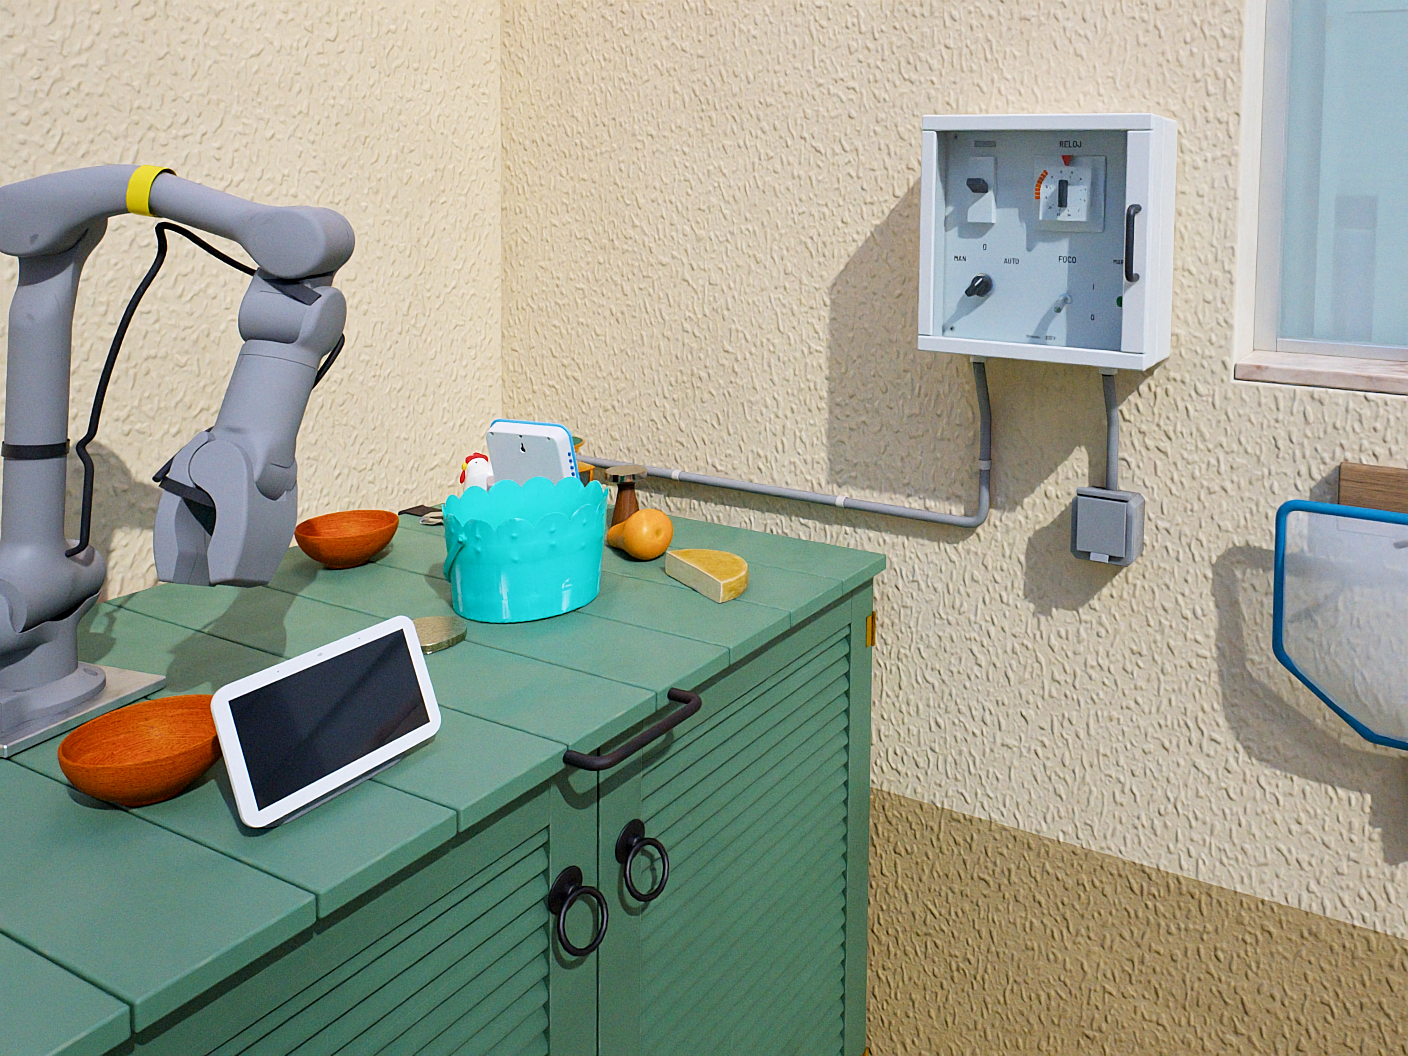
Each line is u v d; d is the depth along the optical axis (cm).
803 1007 145.4
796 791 141.3
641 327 173.7
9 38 122.6
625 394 175.7
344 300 105.7
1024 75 144.6
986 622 150.5
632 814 111.9
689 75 167.5
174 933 73.4
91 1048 65.2
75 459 130.3
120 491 134.8
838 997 152.6
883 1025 160.6
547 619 127.4
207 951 71.8
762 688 132.5
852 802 153.1
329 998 83.1
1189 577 138.3
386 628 97.0
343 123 159.1
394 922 87.1
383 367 166.7
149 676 107.9
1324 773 132.4
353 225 161.2
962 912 154.2
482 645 120.4
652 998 116.5
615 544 150.9
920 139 151.5
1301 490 132.0
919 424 153.5
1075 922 147.0
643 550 145.7
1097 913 145.6
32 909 75.5
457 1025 94.1
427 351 173.6
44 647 100.9
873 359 156.2
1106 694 143.7
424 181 171.7
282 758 86.0
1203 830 139.0
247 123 146.7
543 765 96.7
